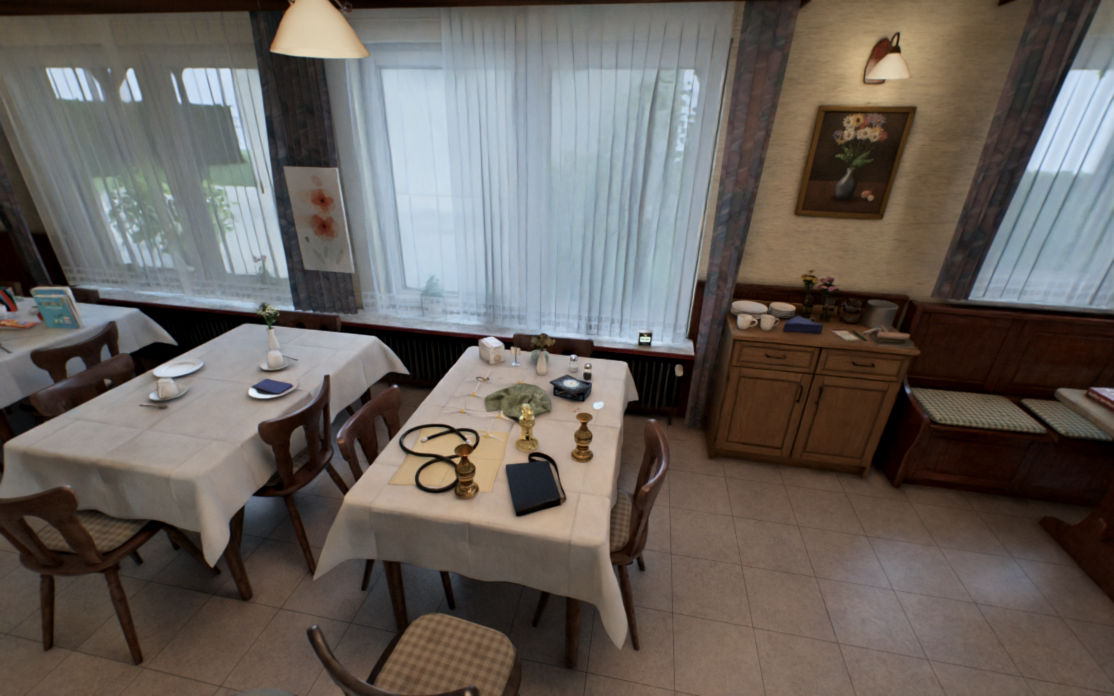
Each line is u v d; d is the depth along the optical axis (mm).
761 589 2244
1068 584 2295
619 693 1829
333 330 2981
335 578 2259
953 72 2425
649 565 2354
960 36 2363
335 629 2037
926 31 2379
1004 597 2227
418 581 2252
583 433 1811
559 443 1950
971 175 2592
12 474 1916
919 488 2881
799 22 2458
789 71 2552
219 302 3752
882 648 2002
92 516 1925
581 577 1558
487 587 2230
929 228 2735
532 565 1587
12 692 1798
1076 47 2166
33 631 2008
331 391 2447
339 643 1983
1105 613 2162
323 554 1670
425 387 3850
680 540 2496
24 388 2614
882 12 2381
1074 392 2373
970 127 2506
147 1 2799
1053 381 2886
